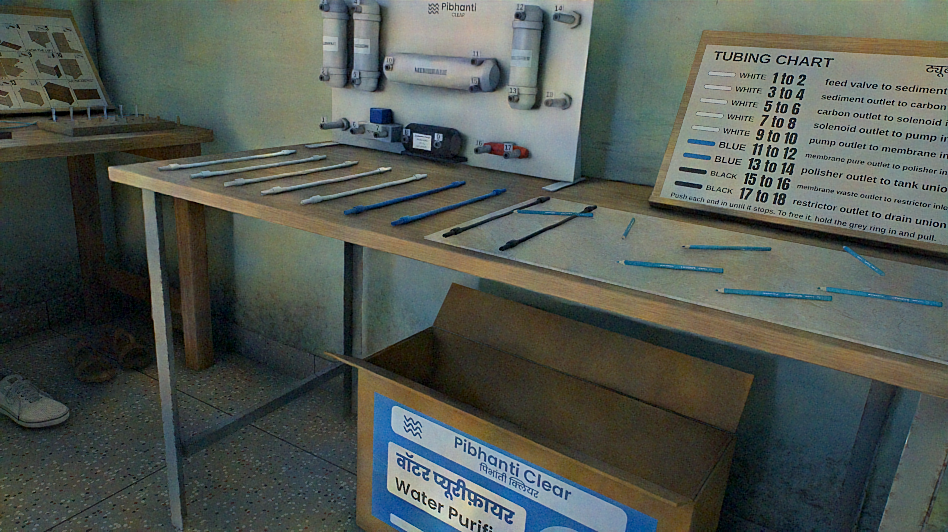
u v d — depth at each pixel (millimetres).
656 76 1294
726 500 1424
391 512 1374
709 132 1125
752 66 1130
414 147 1375
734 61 1146
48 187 2176
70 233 2270
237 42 1864
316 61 1731
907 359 601
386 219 949
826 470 1301
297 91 1789
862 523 1289
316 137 1793
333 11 1421
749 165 1080
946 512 1209
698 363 1230
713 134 1121
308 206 991
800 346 635
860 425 1193
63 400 1853
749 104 1111
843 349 617
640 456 1273
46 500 1466
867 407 1180
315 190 1096
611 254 846
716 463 1075
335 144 1560
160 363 1295
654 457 1256
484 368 1451
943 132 977
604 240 908
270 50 1806
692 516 977
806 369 1277
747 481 1390
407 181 1206
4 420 1743
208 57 1941
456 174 1313
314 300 1948
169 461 1364
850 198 1002
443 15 1347
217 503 1493
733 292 729
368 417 1350
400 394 1280
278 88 1823
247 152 1395
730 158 1096
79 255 2260
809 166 1041
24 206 2126
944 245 923
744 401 1170
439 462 1258
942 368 587
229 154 1359
